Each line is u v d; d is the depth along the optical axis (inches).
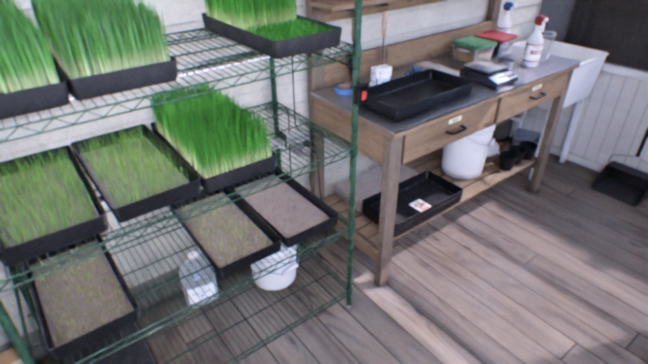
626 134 118.72
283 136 71.50
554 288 89.31
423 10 98.50
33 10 53.53
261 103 82.42
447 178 107.72
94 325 56.19
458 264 95.48
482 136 100.49
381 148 74.99
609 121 121.08
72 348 52.94
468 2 106.73
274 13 61.27
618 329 80.61
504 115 90.88
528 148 112.82
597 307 85.03
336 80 88.63
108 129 67.67
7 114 39.08
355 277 92.40
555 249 99.35
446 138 81.31
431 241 102.06
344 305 85.97
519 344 78.04
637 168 119.21
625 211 111.34
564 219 108.73
